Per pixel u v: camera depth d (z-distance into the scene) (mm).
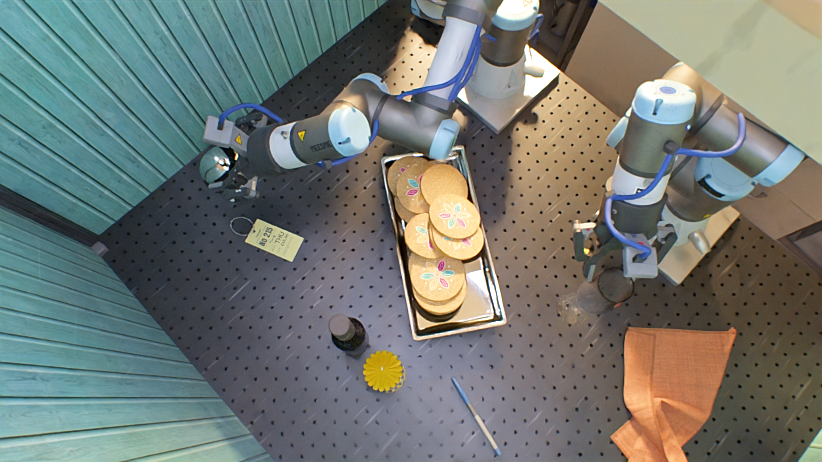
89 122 806
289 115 1089
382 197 1029
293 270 985
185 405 750
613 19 1624
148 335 860
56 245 835
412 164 1016
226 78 963
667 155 590
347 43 1136
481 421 897
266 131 756
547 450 890
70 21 673
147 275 984
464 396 906
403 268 950
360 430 900
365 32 1145
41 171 804
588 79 1900
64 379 531
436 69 729
